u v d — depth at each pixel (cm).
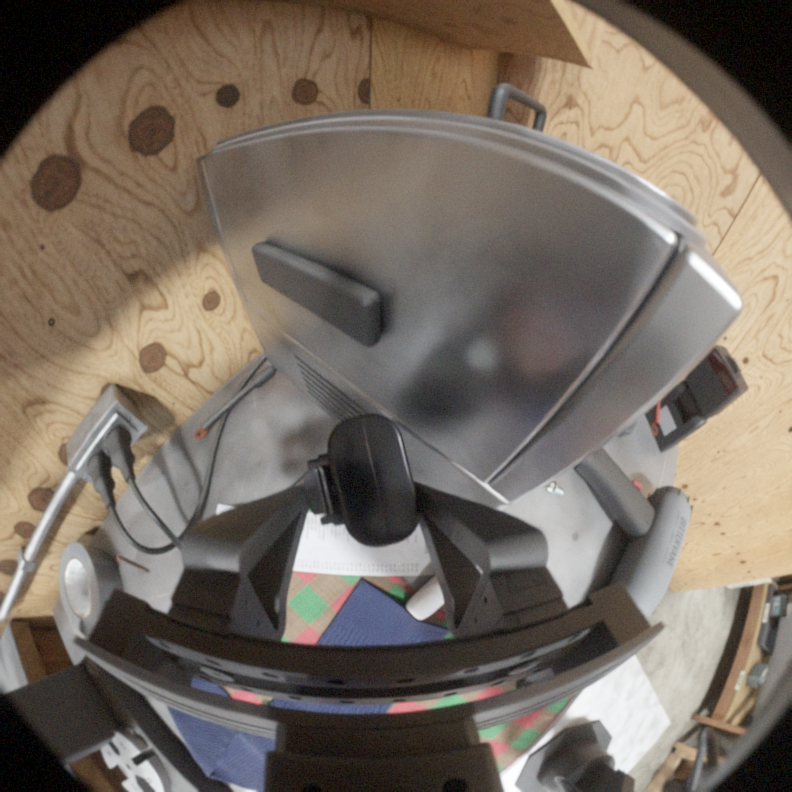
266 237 13.1
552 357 7.7
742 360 26.6
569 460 10.1
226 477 28.3
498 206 5.4
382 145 5.5
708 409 21.5
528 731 15.2
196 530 6.4
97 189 6.9
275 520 8.8
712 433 41.2
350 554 25.4
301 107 14.7
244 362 35.9
